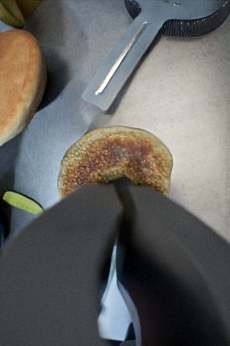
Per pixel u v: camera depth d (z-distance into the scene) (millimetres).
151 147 105
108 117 130
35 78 94
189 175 124
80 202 54
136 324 63
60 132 143
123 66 100
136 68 117
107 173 114
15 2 100
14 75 92
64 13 118
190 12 79
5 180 174
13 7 101
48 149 150
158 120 122
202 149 118
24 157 159
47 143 149
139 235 55
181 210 54
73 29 120
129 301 71
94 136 110
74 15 116
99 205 53
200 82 107
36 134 150
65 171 116
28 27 129
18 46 91
